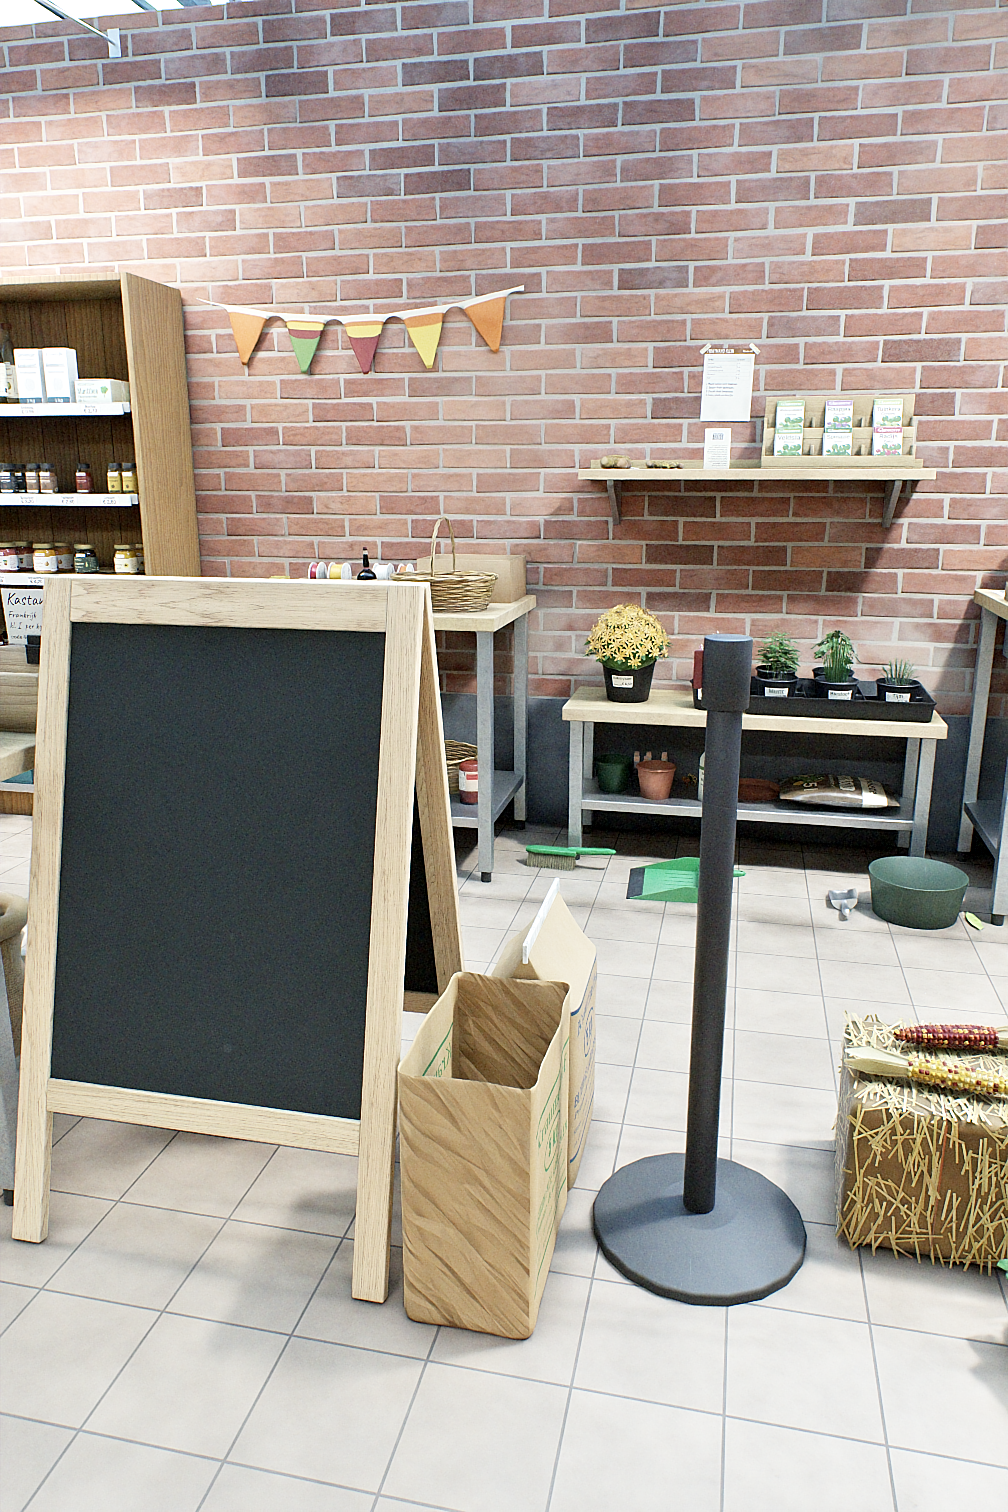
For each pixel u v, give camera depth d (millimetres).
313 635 1556
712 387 3195
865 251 3020
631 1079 2104
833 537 3226
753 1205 1687
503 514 3431
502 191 3194
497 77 3118
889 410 3034
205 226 3413
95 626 1632
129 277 3180
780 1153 1873
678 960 2623
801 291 3079
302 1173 1818
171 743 1604
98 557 3756
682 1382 1399
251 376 3504
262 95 3278
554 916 1841
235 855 1582
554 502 3385
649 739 3504
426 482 3460
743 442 3218
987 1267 1603
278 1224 1694
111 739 1626
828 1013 2364
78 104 3406
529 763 3617
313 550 3603
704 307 3148
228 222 3394
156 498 3392
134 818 1618
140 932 1616
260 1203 1743
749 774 3459
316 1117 1546
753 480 3236
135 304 3219
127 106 3374
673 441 3260
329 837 1550
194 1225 1692
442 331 3332
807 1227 1688
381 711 1533
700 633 3385
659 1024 2316
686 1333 1479
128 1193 1767
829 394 3131
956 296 2995
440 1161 1424
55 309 3565
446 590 2955
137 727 1617
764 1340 1467
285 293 3409
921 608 3221
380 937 1525
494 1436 1319
